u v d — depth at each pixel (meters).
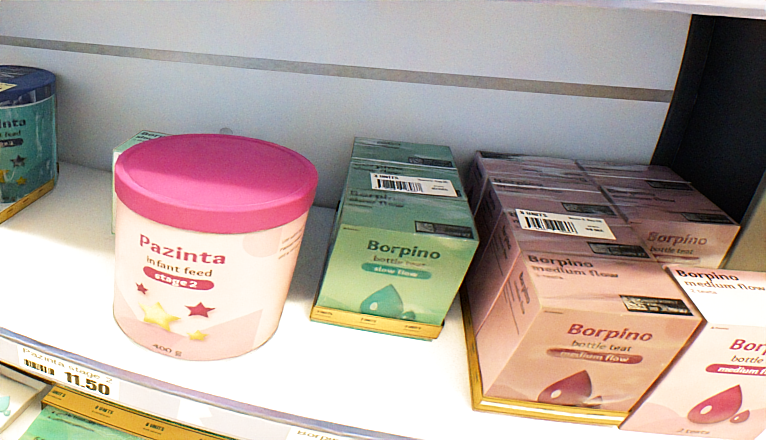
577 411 0.146
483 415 0.167
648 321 0.133
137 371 0.224
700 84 0.265
